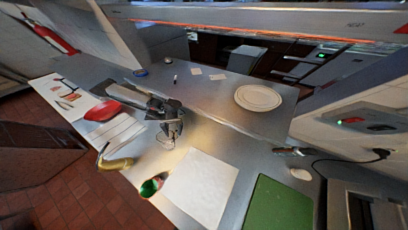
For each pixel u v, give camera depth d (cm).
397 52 25.6
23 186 101.4
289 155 51.3
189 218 39.3
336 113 32.6
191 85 66.9
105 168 38.1
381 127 28.4
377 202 35.0
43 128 133.4
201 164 51.3
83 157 134.6
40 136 113.6
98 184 115.0
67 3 46.3
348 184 43.3
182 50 122.9
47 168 109.5
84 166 127.5
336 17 19.3
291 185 51.5
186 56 134.7
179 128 45.9
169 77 73.9
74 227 94.2
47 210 102.2
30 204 105.6
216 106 54.2
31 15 111.1
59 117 180.4
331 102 33.7
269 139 42.1
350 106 30.1
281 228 41.8
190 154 54.6
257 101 51.7
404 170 41.6
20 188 101.4
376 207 34.6
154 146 58.0
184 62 88.7
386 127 27.6
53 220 97.6
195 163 51.7
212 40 226.6
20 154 87.3
